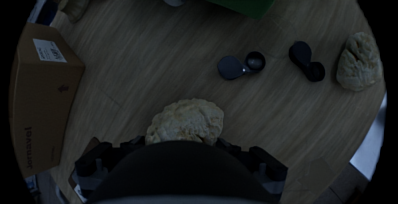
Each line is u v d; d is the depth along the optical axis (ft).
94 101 0.869
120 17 0.791
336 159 0.579
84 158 0.302
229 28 0.666
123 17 0.786
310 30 0.576
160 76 0.755
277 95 0.642
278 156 0.656
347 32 0.515
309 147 0.618
